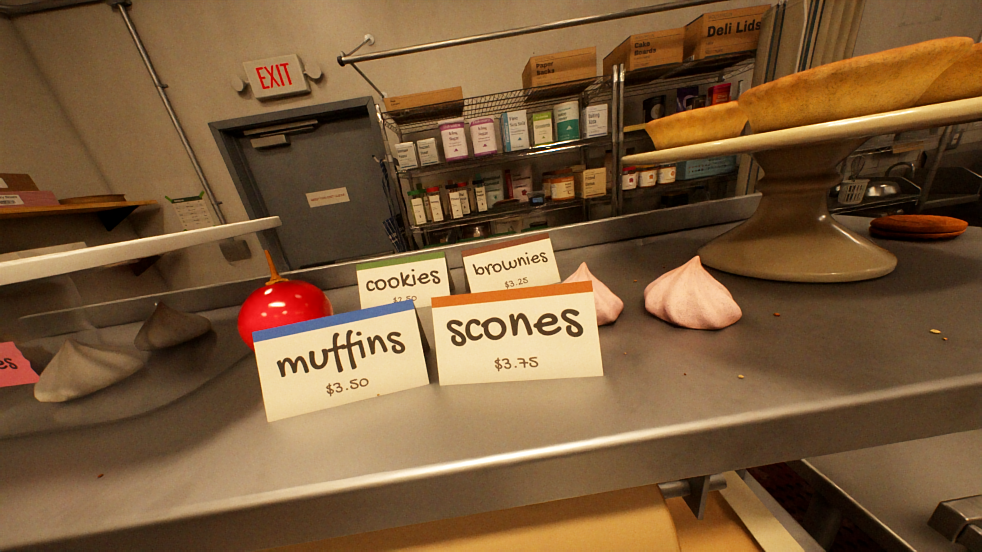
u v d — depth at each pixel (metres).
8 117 1.504
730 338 0.150
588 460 0.108
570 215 2.120
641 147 1.986
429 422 0.128
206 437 0.142
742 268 0.211
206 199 1.937
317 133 1.933
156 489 0.117
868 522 0.421
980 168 2.098
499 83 1.805
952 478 0.444
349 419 0.138
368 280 0.261
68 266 0.132
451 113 1.593
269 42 1.668
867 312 0.152
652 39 1.381
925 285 0.167
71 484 0.127
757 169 1.449
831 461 0.493
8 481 0.135
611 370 0.141
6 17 1.555
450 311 0.151
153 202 1.859
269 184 2.024
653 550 0.159
